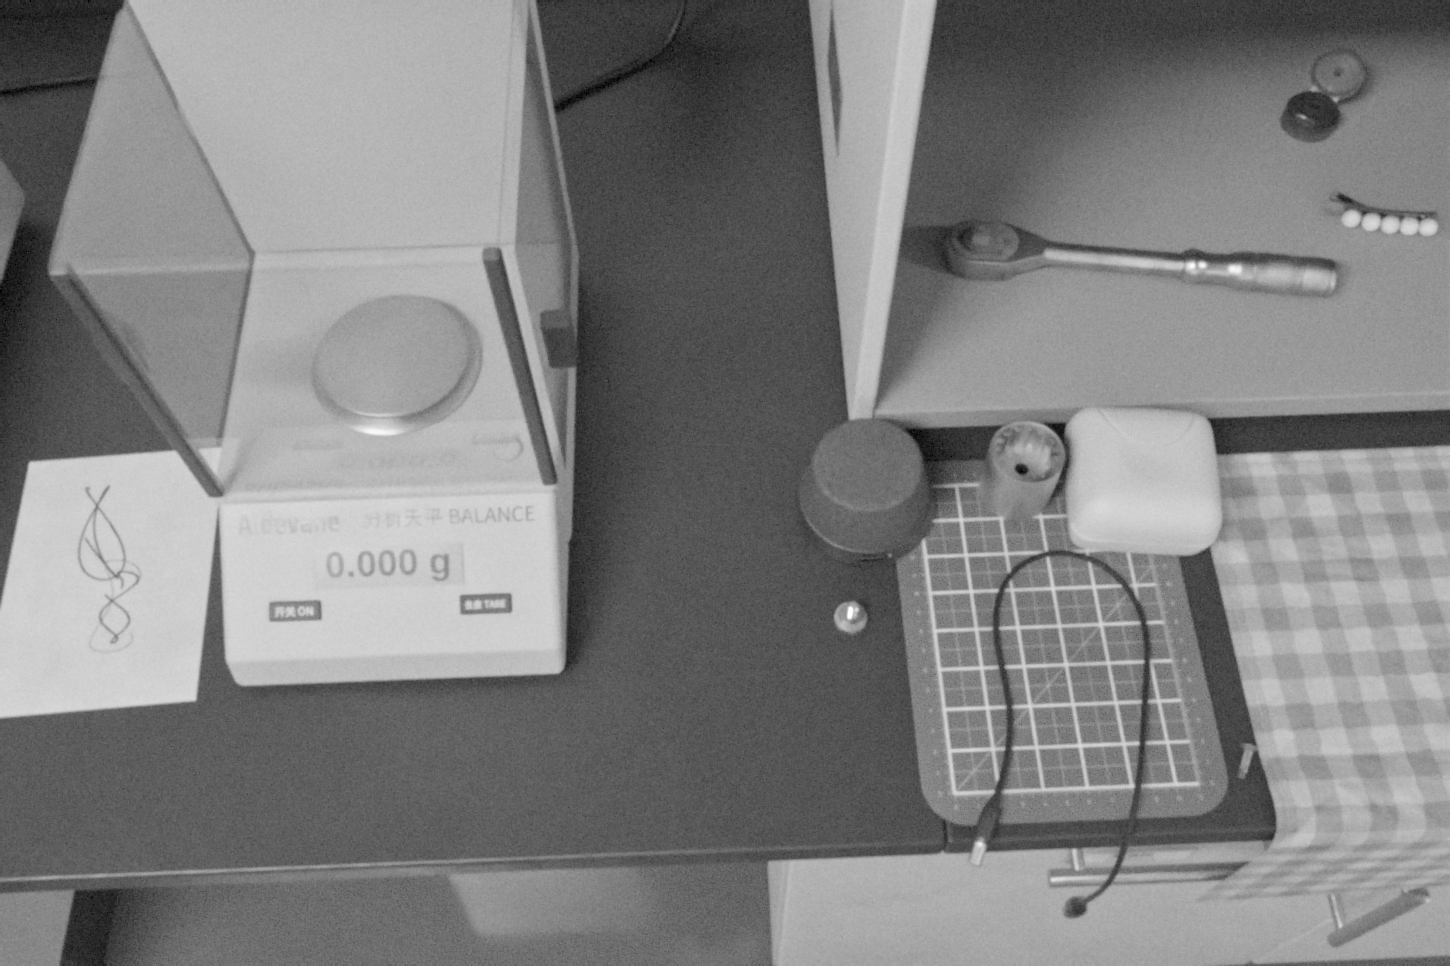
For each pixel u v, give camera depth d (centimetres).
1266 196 96.6
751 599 84.2
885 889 105.7
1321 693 80.8
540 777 78.5
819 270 97.2
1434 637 82.6
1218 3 106.7
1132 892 110.3
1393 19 105.7
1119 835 76.8
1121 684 81.0
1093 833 76.8
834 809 77.5
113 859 76.2
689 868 159.6
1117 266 91.5
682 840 76.6
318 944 155.4
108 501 87.8
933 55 103.9
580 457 89.4
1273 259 90.3
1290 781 77.8
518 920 156.7
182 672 81.8
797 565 85.3
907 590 84.2
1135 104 101.2
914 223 95.5
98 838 76.8
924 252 94.2
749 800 77.8
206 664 82.1
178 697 81.0
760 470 88.8
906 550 84.9
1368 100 101.3
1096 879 87.5
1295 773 78.2
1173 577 84.6
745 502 87.6
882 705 80.6
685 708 80.6
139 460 89.4
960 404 87.8
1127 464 82.7
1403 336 90.4
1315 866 82.7
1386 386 88.4
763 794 78.0
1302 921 123.9
